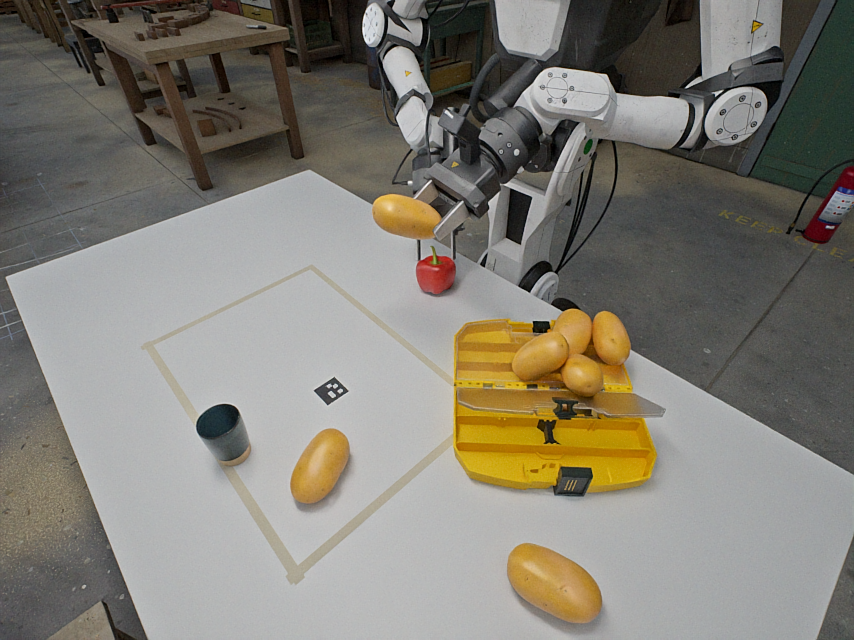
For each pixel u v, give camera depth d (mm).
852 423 1530
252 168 3124
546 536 581
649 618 512
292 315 906
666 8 2800
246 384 775
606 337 729
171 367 806
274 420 719
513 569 514
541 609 520
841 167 2548
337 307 922
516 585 508
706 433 690
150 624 515
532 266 1048
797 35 2426
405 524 595
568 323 758
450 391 757
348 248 1082
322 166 3132
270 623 514
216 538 585
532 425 698
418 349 831
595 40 688
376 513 606
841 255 2257
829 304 1984
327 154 3286
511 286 965
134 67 4109
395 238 1112
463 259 1042
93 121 3885
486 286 966
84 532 1296
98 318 907
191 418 724
